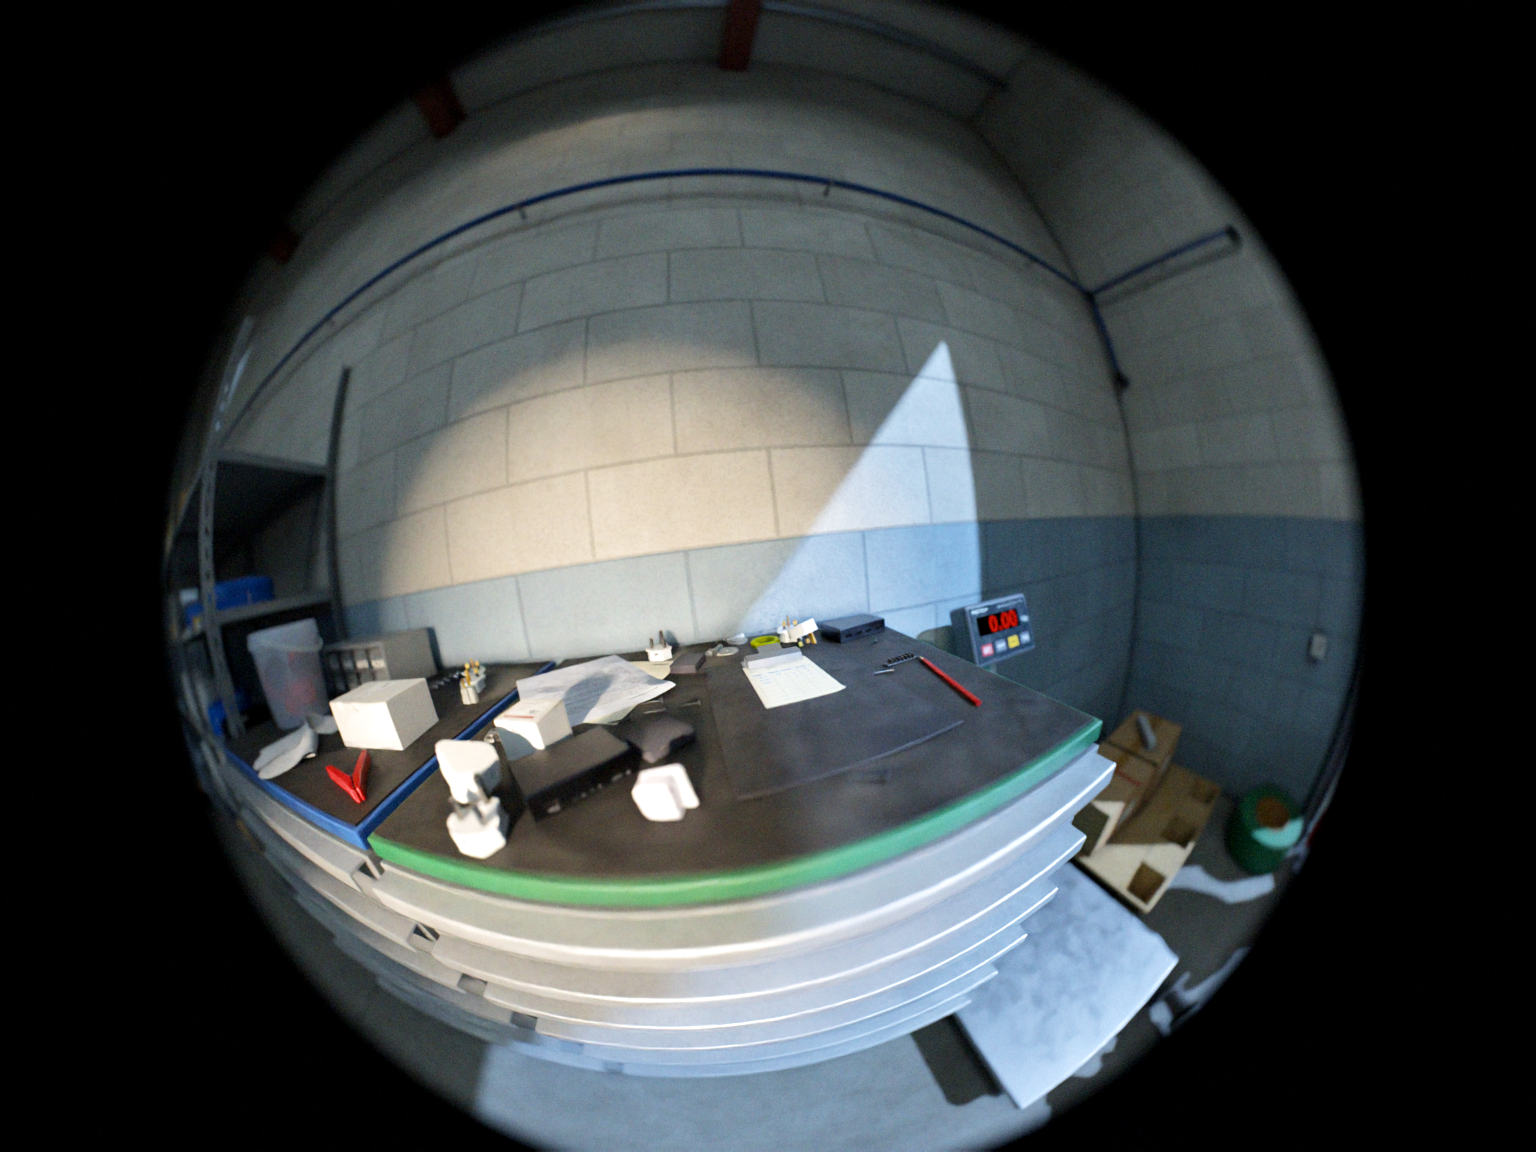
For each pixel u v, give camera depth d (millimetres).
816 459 731
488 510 615
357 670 399
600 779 249
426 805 180
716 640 733
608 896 151
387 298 424
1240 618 477
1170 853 354
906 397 754
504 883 137
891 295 719
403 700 284
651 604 702
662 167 550
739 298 660
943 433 780
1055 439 862
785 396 705
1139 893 356
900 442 761
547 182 482
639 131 491
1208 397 465
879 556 779
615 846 186
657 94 435
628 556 684
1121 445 957
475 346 552
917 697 359
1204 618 670
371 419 496
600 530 669
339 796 132
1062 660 955
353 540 524
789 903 165
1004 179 744
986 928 206
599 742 285
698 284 638
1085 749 222
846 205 663
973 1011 290
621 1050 169
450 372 546
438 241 393
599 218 555
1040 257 809
